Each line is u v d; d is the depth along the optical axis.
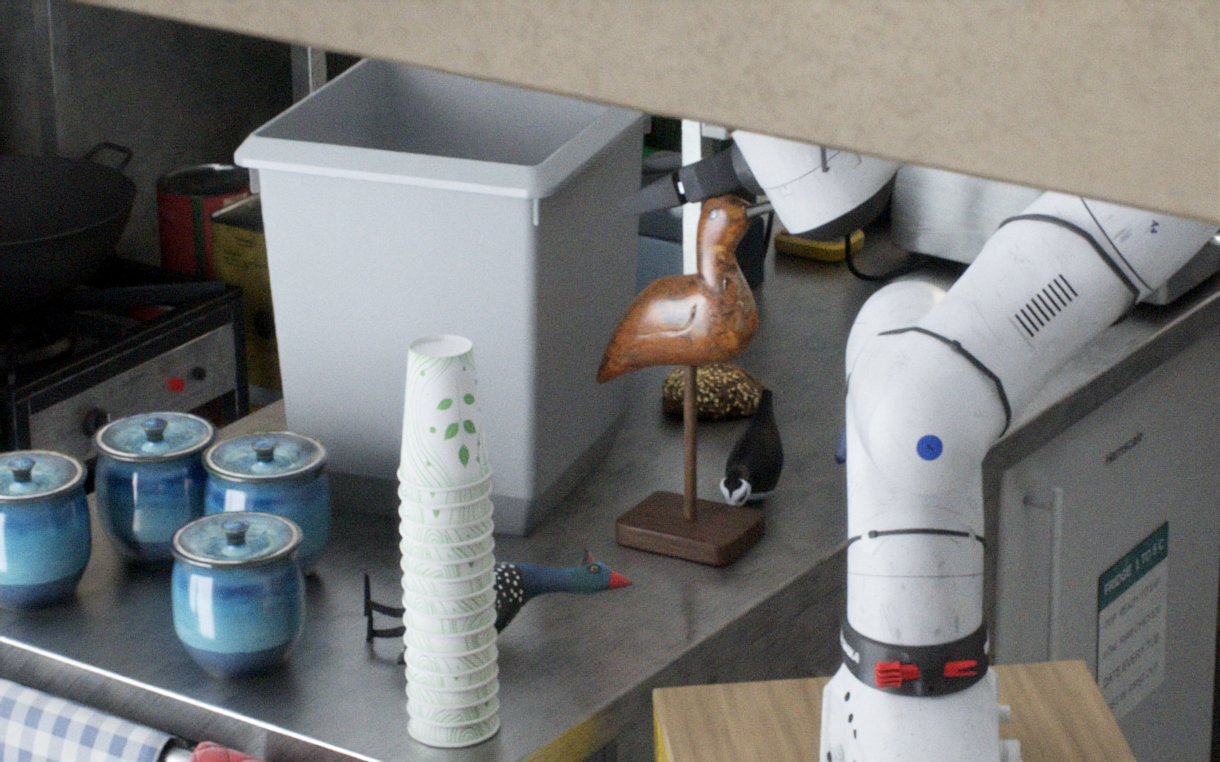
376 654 3.306
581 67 0.905
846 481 3.655
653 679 3.267
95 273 5.579
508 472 3.502
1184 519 4.261
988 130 0.842
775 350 3.993
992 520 3.836
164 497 3.443
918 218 4.218
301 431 3.571
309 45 0.976
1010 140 0.839
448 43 0.928
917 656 2.933
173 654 3.312
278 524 3.287
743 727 3.133
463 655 3.105
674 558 3.490
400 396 3.515
